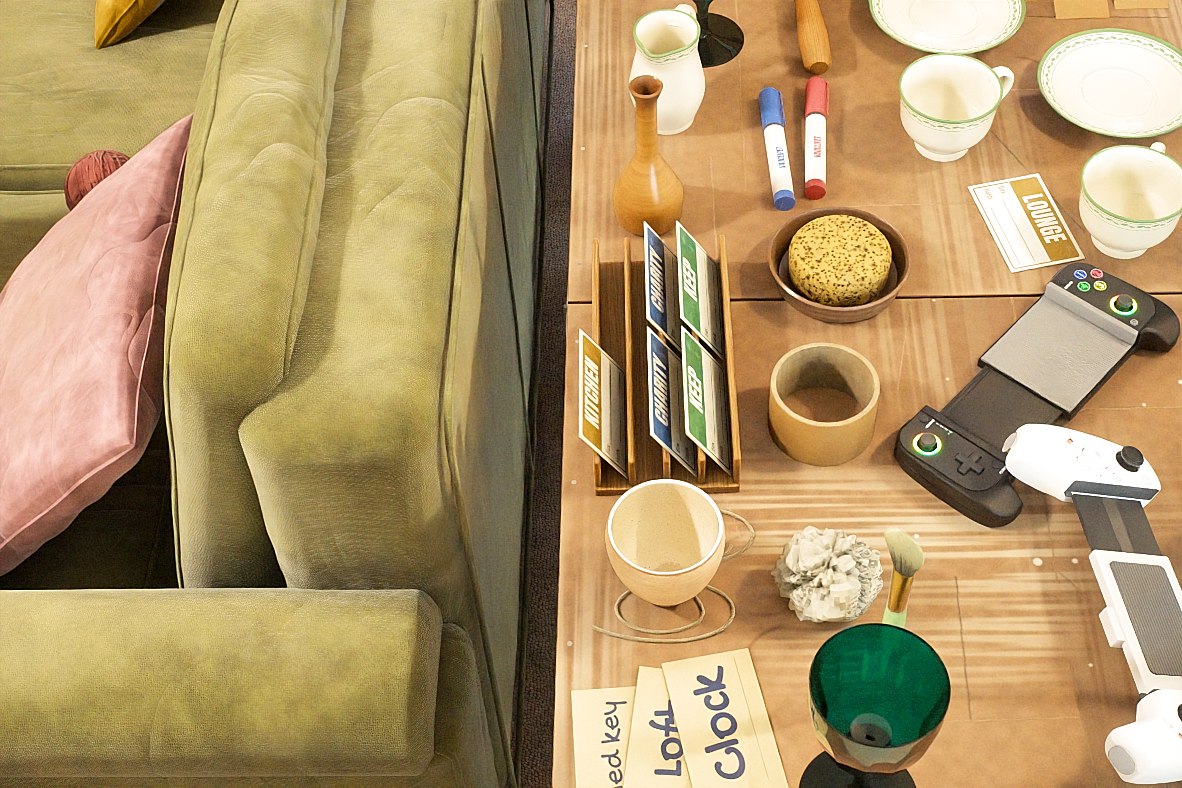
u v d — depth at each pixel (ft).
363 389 4.040
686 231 4.358
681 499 3.814
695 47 4.616
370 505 4.183
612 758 3.619
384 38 4.839
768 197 4.648
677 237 4.294
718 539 3.670
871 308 4.287
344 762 4.331
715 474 4.044
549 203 8.087
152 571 5.173
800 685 3.713
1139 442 4.082
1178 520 3.938
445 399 4.101
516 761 5.717
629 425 4.023
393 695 4.243
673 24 4.695
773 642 3.783
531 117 6.831
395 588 4.471
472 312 4.663
